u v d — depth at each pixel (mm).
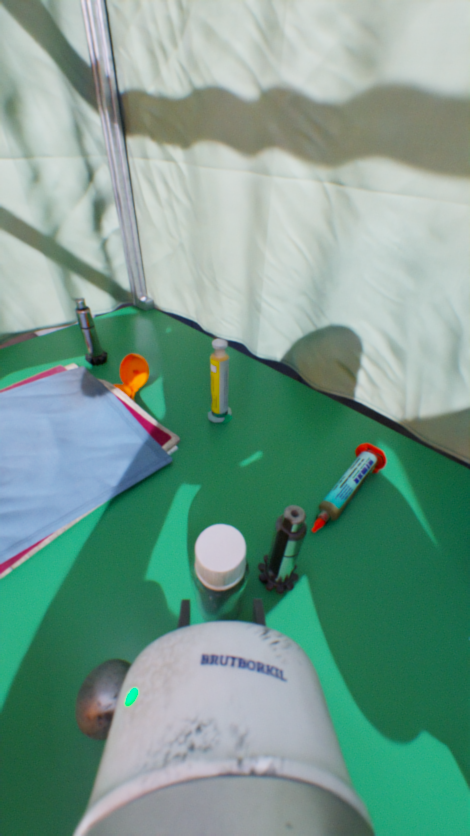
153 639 212
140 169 453
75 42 381
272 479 313
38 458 309
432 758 175
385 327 339
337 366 391
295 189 332
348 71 260
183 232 470
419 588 242
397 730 183
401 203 275
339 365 390
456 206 253
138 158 445
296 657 116
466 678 202
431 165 251
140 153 438
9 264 441
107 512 279
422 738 181
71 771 166
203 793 65
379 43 235
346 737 180
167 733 87
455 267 273
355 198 292
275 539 198
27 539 250
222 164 366
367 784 167
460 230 259
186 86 356
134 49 370
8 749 171
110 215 505
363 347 364
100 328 524
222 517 280
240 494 298
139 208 494
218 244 426
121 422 343
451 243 267
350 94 266
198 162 386
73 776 165
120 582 237
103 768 89
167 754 82
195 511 284
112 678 160
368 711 189
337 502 274
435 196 260
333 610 229
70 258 493
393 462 335
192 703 94
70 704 186
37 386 392
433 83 227
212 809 63
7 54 345
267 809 63
